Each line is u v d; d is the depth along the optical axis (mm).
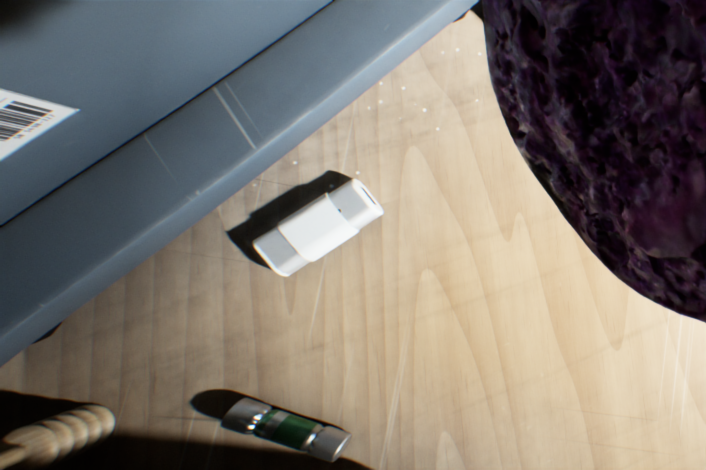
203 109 205
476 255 249
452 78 256
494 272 251
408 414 236
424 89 252
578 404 253
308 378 229
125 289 219
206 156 203
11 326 187
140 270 220
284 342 228
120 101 184
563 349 254
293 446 215
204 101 205
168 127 202
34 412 209
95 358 214
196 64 195
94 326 215
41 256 190
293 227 222
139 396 216
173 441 217
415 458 235
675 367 265
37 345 211
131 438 214
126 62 174
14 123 164
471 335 245
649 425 259
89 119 181
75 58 162
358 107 245
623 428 256
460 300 246
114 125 190
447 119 253
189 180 201
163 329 220
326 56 216
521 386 248
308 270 233
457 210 250
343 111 243
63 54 158
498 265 251
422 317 241
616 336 260
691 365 267
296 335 229
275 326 228
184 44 184
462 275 247
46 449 188
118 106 185
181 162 201
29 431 188
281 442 214
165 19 172
